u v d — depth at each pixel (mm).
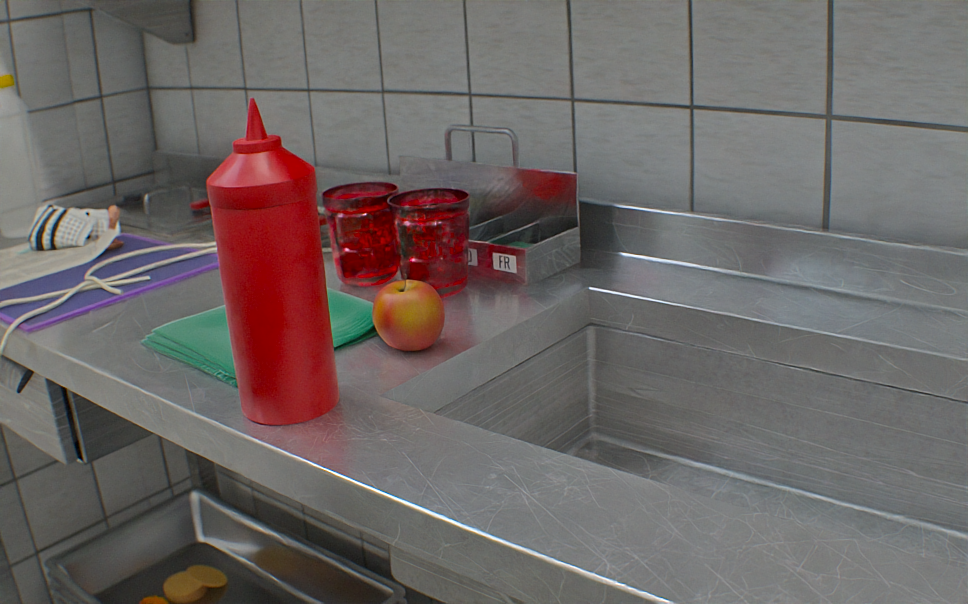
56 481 1596
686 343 916
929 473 788
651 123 1025
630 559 519
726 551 519
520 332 886
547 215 1059
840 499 852
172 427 761
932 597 459
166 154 1579
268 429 699
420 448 660
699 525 546
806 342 832
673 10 967
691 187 1019
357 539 1612
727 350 887
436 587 760
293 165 665
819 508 849
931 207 857
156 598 1439
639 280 978
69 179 1533
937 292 841
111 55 1554
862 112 873
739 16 923
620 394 982
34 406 1023
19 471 1534
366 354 830
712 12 941
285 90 1391
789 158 936
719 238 974
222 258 675
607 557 523
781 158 942
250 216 651
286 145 1424
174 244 1229
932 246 837
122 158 1608
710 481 912
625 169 1064
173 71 1558
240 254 662
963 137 818
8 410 1088
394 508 600
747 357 875
